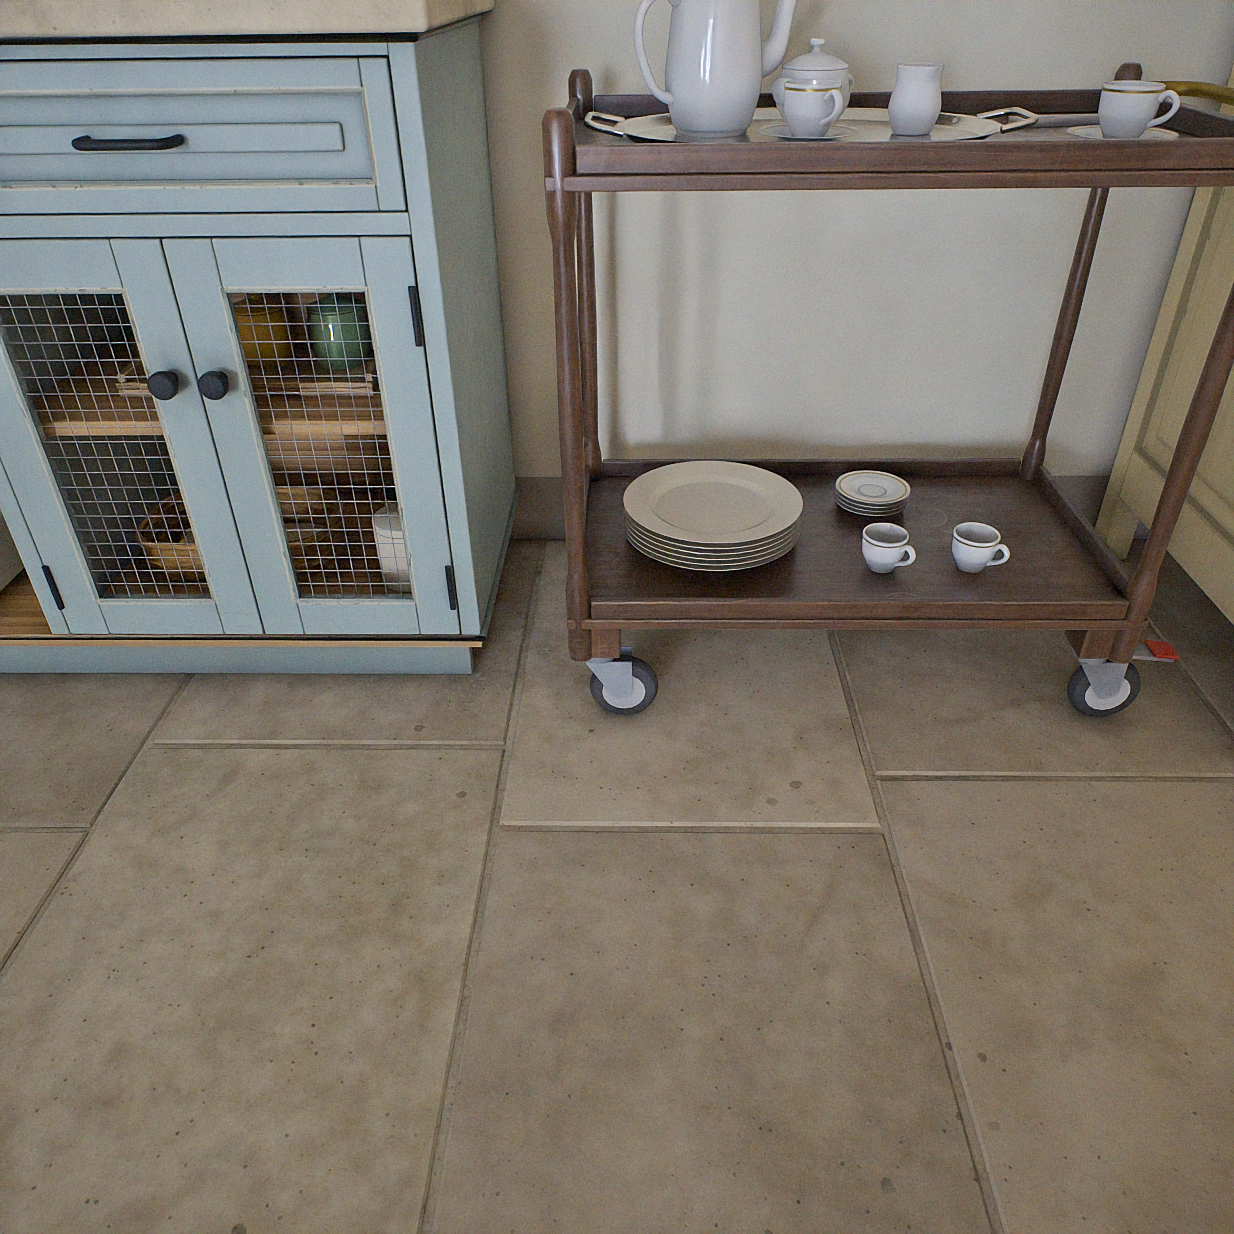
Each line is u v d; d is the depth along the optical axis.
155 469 1.680
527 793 1.304
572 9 1.391
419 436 1.241
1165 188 1.508
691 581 1.379
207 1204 0.875
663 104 1.343
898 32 1.399
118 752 1.381
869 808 1.274
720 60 1.109
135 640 1.435
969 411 1.718
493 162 1.506
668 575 1.393
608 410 1.730
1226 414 1.401
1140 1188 0.878
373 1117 0.940
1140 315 1.618
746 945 1.099
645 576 1.391
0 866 1.208
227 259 1.122
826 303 1.617
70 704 1.472
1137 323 1.626
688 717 1.431
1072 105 1.334
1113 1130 0.921
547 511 1.846
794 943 1.101
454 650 1.496
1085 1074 0.967
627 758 1.359
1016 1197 0.873
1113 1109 0.938
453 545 1.333
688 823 1.257
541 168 1.509
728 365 1.680
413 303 1.139
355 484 1.804
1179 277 1.520
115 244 1.115
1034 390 1.694
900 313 1.624
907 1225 0.855
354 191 1.078
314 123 1.045
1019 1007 1.030
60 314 1.405
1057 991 1.045
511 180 1.520
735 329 1.644
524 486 1.818
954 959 1.080
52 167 1.080
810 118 1.079
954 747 1.369
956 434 1.743
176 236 1.121
